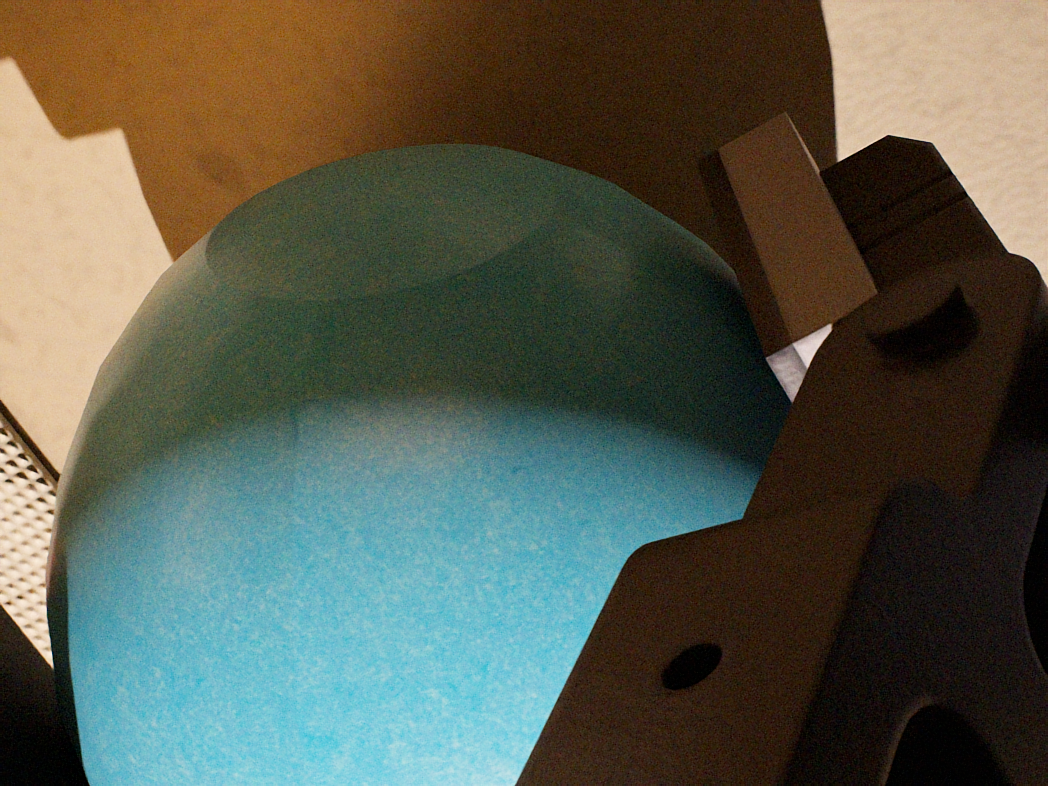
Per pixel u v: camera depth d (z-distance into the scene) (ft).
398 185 0.457
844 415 0.328
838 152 0.551
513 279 0.436
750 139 0.460
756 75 0.548
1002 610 0.287
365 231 0.445
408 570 0.417
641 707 0.258
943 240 0.400
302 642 0.421
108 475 0.453
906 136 0.545
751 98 0.550
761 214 0.421
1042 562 0.335
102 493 0.454
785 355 0.367
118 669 0.448
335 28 0.570
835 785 0.239
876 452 0.313
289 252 0.447
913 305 0.334
